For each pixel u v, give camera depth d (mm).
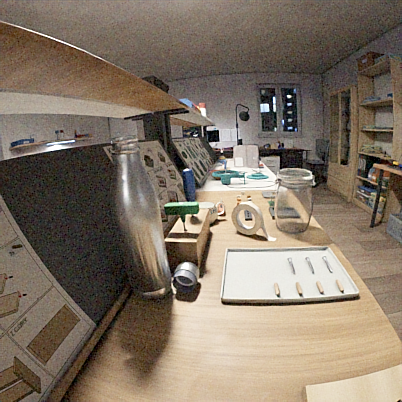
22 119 2164
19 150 2193
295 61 3103
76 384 177
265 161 3923
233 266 419
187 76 4139
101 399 164
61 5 1049
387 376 123
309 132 4180
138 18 1645
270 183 1096
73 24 1423
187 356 232
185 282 369
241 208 541
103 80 347
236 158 1688
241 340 249
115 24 1668
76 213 339
